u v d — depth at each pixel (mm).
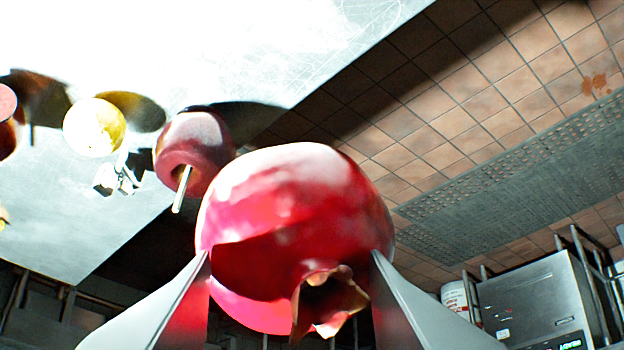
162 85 434
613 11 1253
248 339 3364
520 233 2513
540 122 1727
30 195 604
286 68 419
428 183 2089
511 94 1604
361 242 166
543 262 2486
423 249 2651
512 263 2887
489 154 1907
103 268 2805
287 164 173
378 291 151
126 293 2844
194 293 141
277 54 405
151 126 484
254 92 445
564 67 1477
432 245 2627
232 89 441
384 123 1750
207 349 2390
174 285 134
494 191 2141
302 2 359
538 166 1968
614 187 2121
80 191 593
